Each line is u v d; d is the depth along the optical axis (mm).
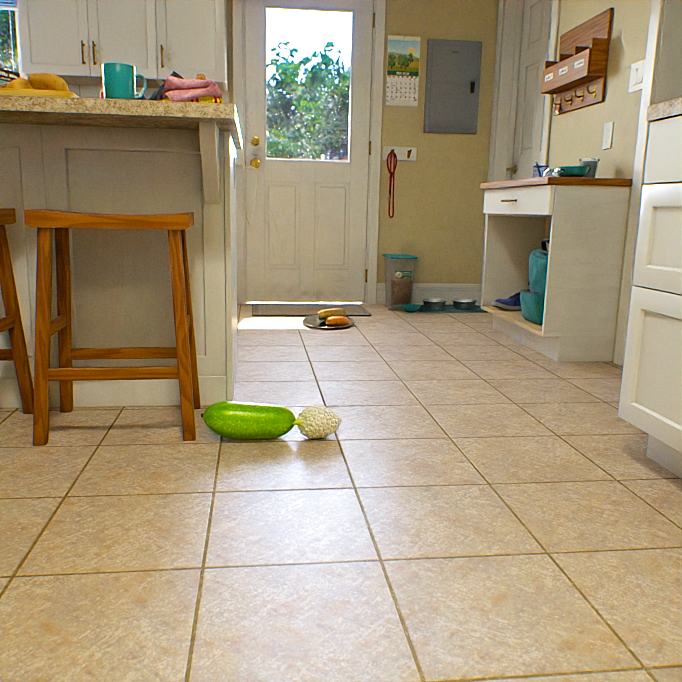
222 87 4084
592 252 2867
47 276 1757
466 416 2131
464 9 4295
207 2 3816
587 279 2888
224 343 2159
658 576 1210
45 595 1111
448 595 1136
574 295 2896
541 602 1121
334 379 2558
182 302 1817
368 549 1284
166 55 3838
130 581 1158
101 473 1619
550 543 1322
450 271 4627
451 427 2019
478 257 4631
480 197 4549
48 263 1755
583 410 2223
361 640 1012
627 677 944
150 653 973
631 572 1221
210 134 1831
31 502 1455
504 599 1128
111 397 2145
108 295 2094
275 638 1013
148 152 2024
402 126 4394
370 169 4424
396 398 2318
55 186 2004
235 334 2541
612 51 2971
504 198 3308
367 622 1057
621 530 1383
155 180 2042
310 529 1359
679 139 1517
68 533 1321
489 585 1169
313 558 1247
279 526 1369
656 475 1680
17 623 1036
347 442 1870
